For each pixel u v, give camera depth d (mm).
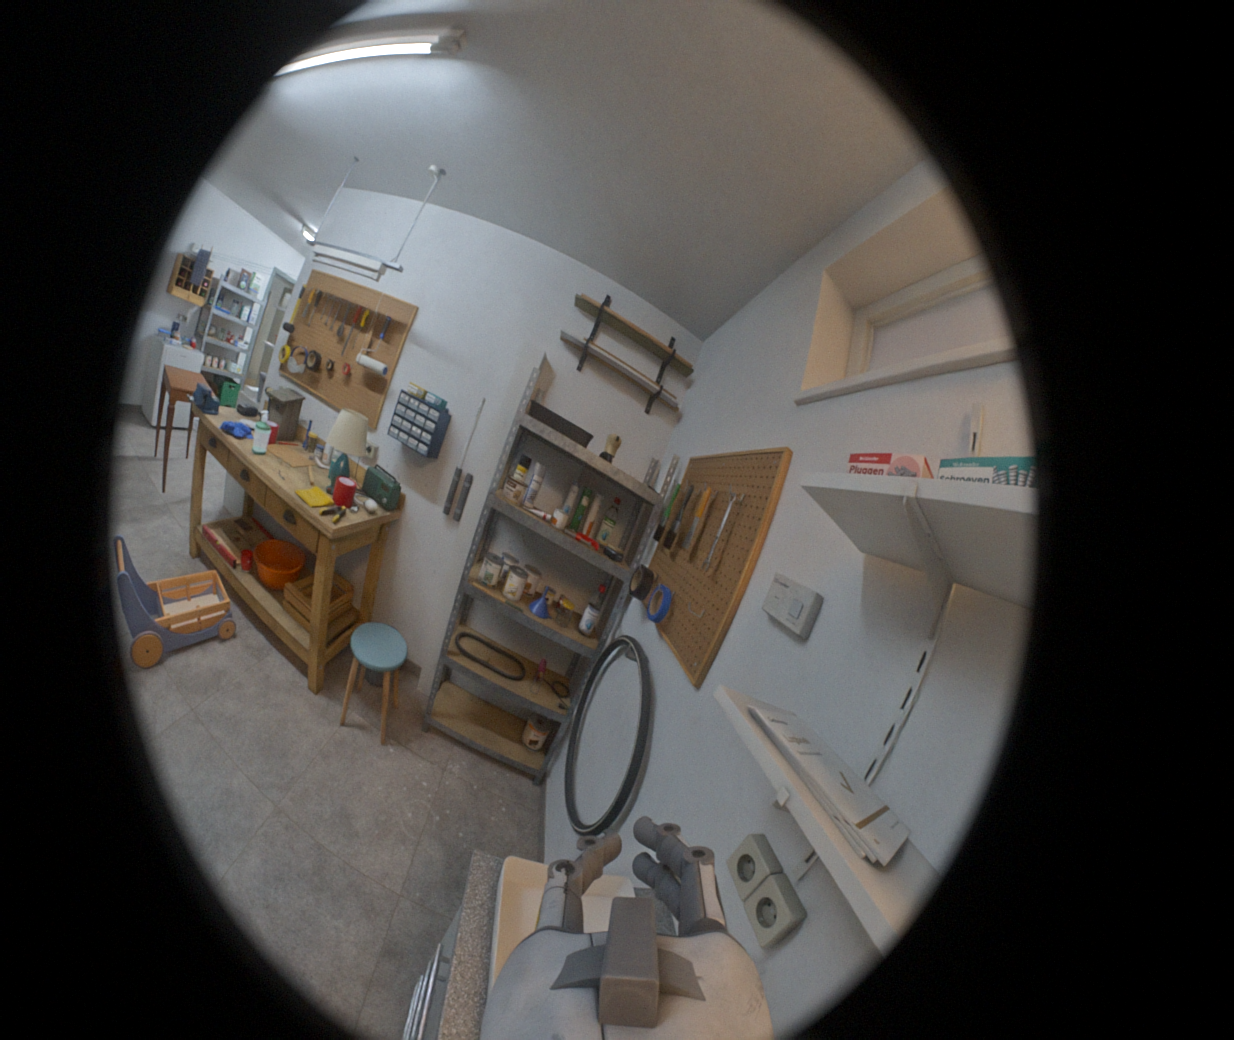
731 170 588
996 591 111
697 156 608
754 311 980
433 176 1060
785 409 662
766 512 608
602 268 1413
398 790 1014
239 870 320
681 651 768
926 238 257
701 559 843
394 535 1587
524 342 1496
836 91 220
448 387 1502
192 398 737
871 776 205
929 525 160
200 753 451
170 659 532
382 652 1159
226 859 307
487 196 1170
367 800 880
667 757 655
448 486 1572
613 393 1558
